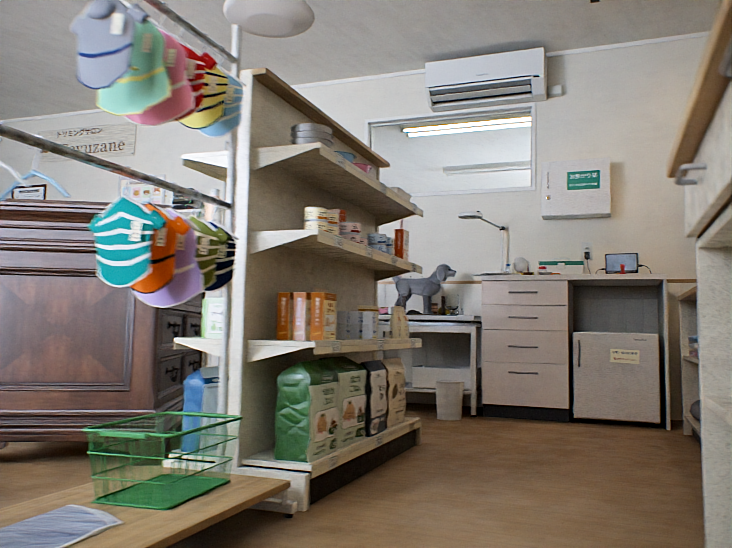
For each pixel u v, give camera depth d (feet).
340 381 7.082
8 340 7.966
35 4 13.044
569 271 13.383
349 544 5.108
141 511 4.753
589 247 14.041
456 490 6.901
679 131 3.490
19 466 7.711
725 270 4.070
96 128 19.132
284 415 6.364
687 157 3.773
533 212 14.543
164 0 12.727
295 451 6.286
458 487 7.034
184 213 17.070
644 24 13.333
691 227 3.874
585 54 14.455
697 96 2.821
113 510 4.770
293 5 12.273
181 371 9.937
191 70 5.476
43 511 4.727
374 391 7.933
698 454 9.384
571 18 13.116
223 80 5.800
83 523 4.398
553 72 14.664
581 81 14.432
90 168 19.140
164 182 5.333
